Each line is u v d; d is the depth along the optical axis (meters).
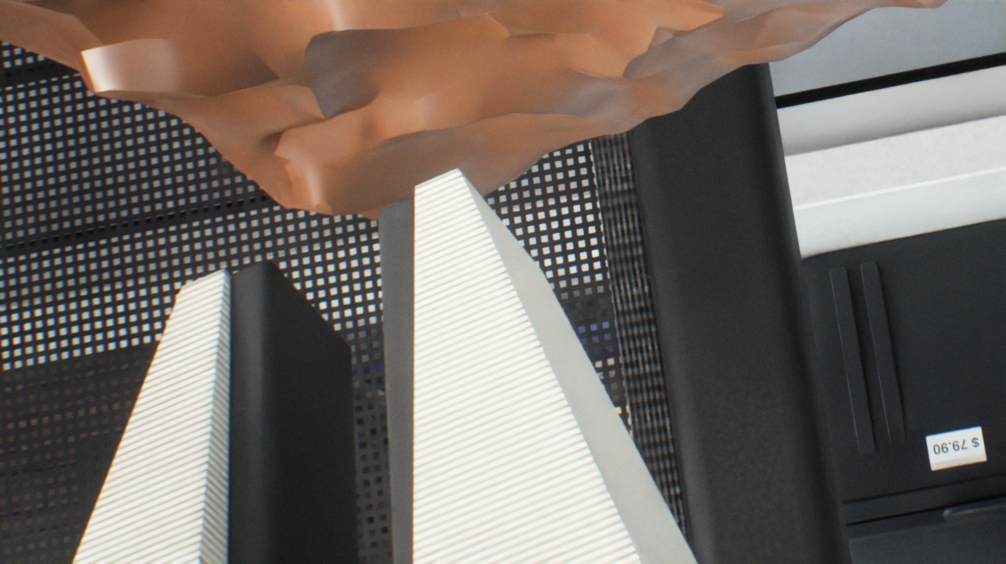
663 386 0.486
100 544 0.105
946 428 1.202
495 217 0.113
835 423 1.212
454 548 0.096
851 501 1.196
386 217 0.112
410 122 0.169
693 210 0.486
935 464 1.196
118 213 0.511
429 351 0.104
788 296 0.481
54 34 0.153
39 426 0.502
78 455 0.500
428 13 0.152
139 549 0.104
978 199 1.209
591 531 0.094
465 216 0.109
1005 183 1.194
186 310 0.113
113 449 0.499
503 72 0.168
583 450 0.097
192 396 0.109
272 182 0.178
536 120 0.178
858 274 1.238
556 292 0.495
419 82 0.167
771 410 0.474
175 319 0.113
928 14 1.553
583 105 0.175
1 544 0.497
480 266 0.107
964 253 1.233
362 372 0.496
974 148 1.182
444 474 0.099
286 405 0.109
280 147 0.174
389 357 0.107
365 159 0.175
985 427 1.199
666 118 0.491
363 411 0.494
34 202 0.514
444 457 0.100
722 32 0.167
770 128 0.493
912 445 1.202
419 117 0.168
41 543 1.206
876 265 1.234
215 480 0.105
